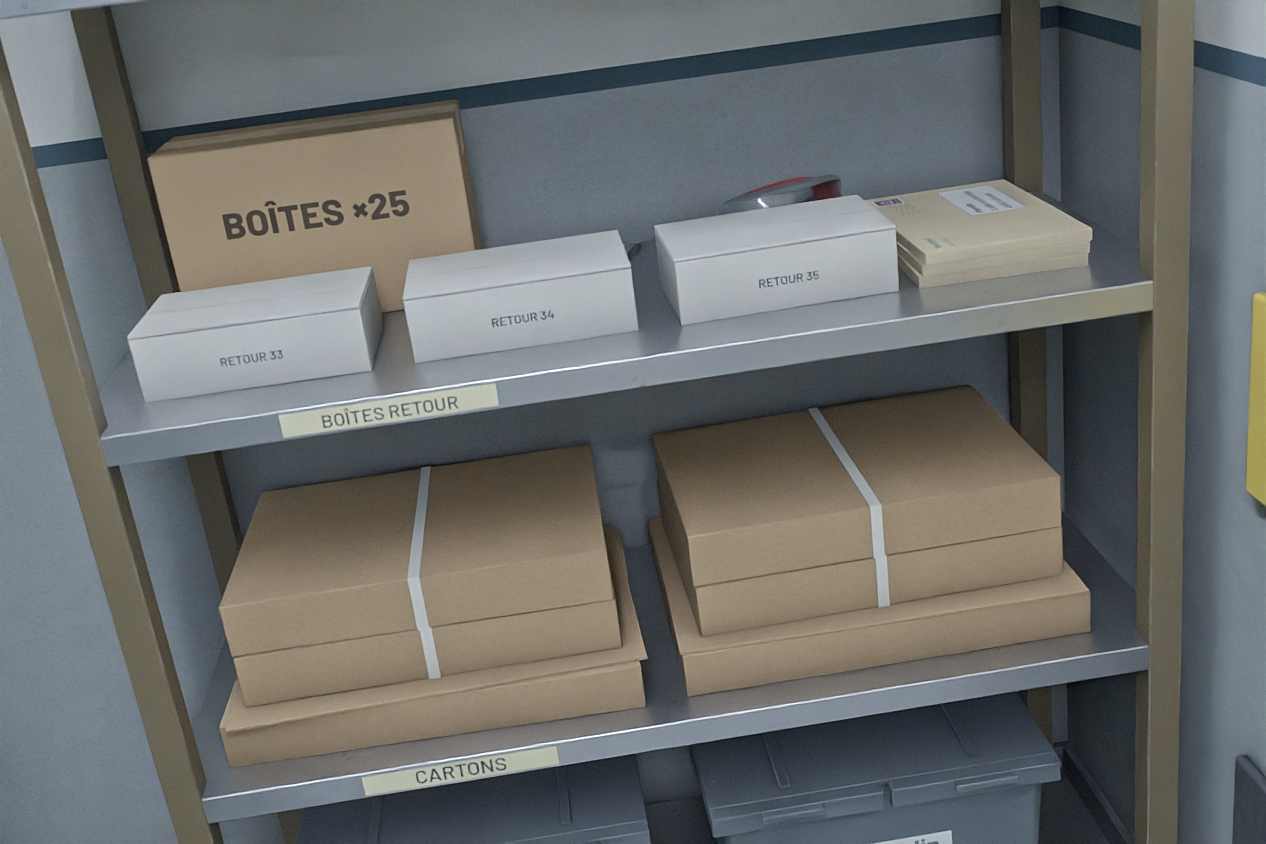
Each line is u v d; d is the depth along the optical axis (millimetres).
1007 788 1641
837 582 1538
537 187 1715
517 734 1510
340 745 1516
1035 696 1987
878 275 1428
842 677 1536
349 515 1650
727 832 1622
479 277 1417
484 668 1532
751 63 1689
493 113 1679
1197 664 1589
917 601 1557
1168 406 1421
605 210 1733
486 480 1695
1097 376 1755
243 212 1530
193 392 1397
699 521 1527
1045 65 1726
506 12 1640
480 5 1634
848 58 1699
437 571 1493
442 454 1824
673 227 1506
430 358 1408
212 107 1643
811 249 1410
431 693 1502
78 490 1335
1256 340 1317
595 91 1682
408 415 1344
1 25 1589
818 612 1547
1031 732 1688
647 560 1837
